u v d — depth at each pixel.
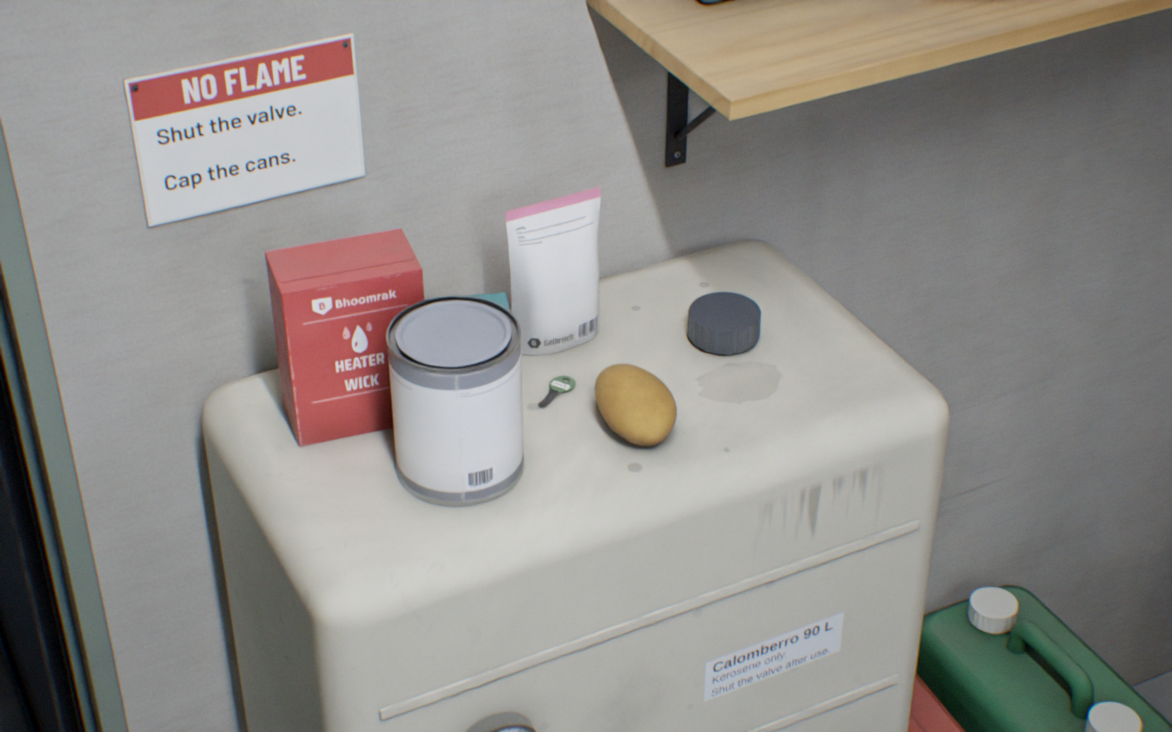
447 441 1.504
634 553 1.575
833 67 1.537
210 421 1.675
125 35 1.508
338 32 1.593
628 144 1.801
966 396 2.240
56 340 1.627
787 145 1.896
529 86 1.712
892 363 1.712
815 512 1.656
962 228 2.081
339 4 1.580
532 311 1.690
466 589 1.507
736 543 1.629
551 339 1.711
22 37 1.471
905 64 1.557
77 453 1.700
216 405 1.675
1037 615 2.386
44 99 1.506
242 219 1.648
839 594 1.735
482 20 1.652
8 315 1.625
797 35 1.587
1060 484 2.422
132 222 1.600
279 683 1.687
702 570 1.627
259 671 1.766
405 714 1.550
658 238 1.883
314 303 1.533
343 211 1.692
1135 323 2.313
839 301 2.053
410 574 1.487
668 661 1.672
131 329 1.656
